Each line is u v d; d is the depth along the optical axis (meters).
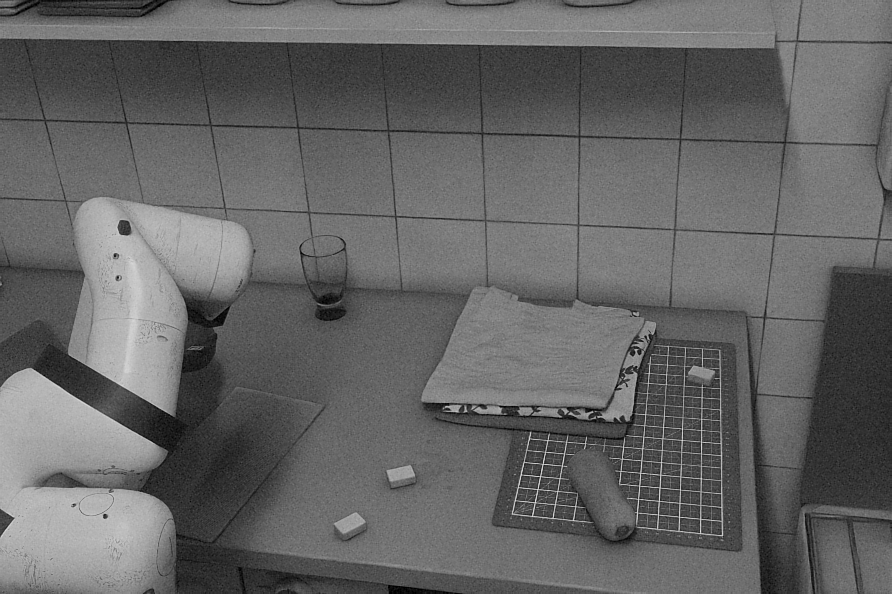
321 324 1.758
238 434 1.510
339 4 1.446
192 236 1.048
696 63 1.538
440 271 1.805
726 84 1.545
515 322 1.671
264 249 1.856
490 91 1.624
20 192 1.901
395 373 1.625
